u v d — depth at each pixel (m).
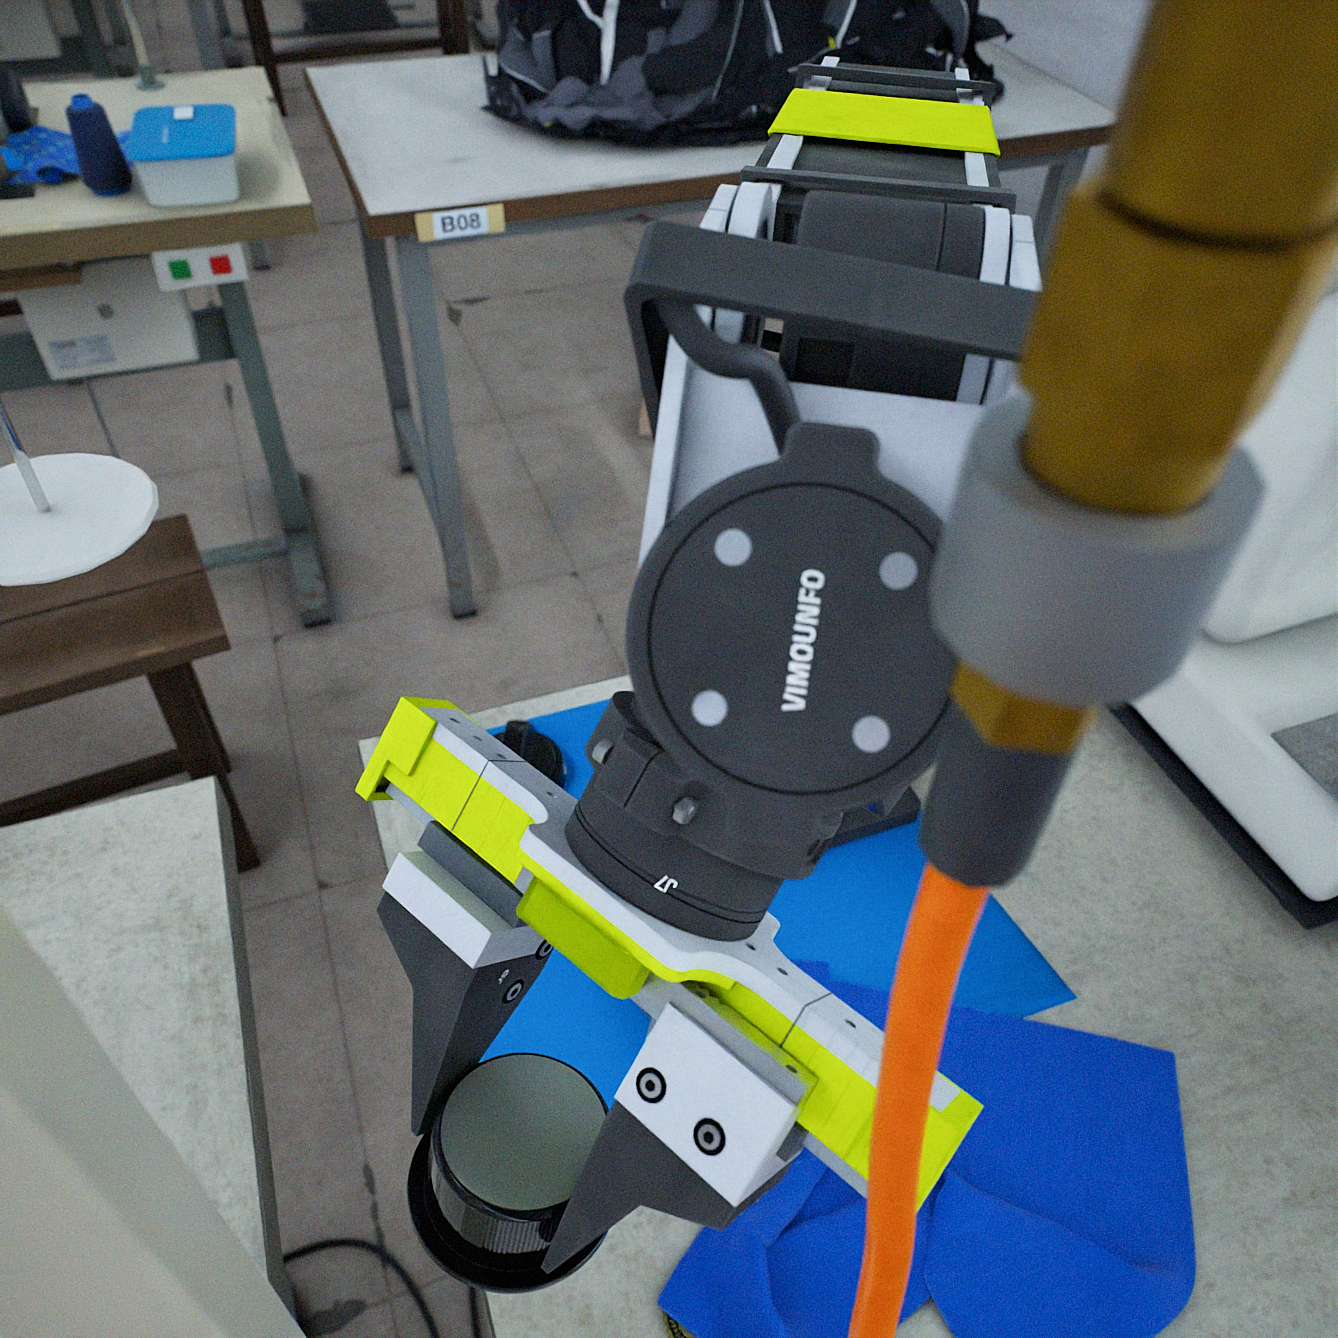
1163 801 0.788
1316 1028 0.669
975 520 0.106
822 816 0.194
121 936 0.689
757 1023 0.263
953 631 0.114
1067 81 2.696
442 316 2.788
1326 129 0.076
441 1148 0.294
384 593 2.045
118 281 1.606
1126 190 0.084
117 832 0.744
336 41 4.272
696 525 0.191
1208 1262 0.575
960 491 0.110
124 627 1.314
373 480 2.291
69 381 1.795
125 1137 0.161
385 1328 1.205
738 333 0.245
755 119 1.659
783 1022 0.260
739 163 1.597
